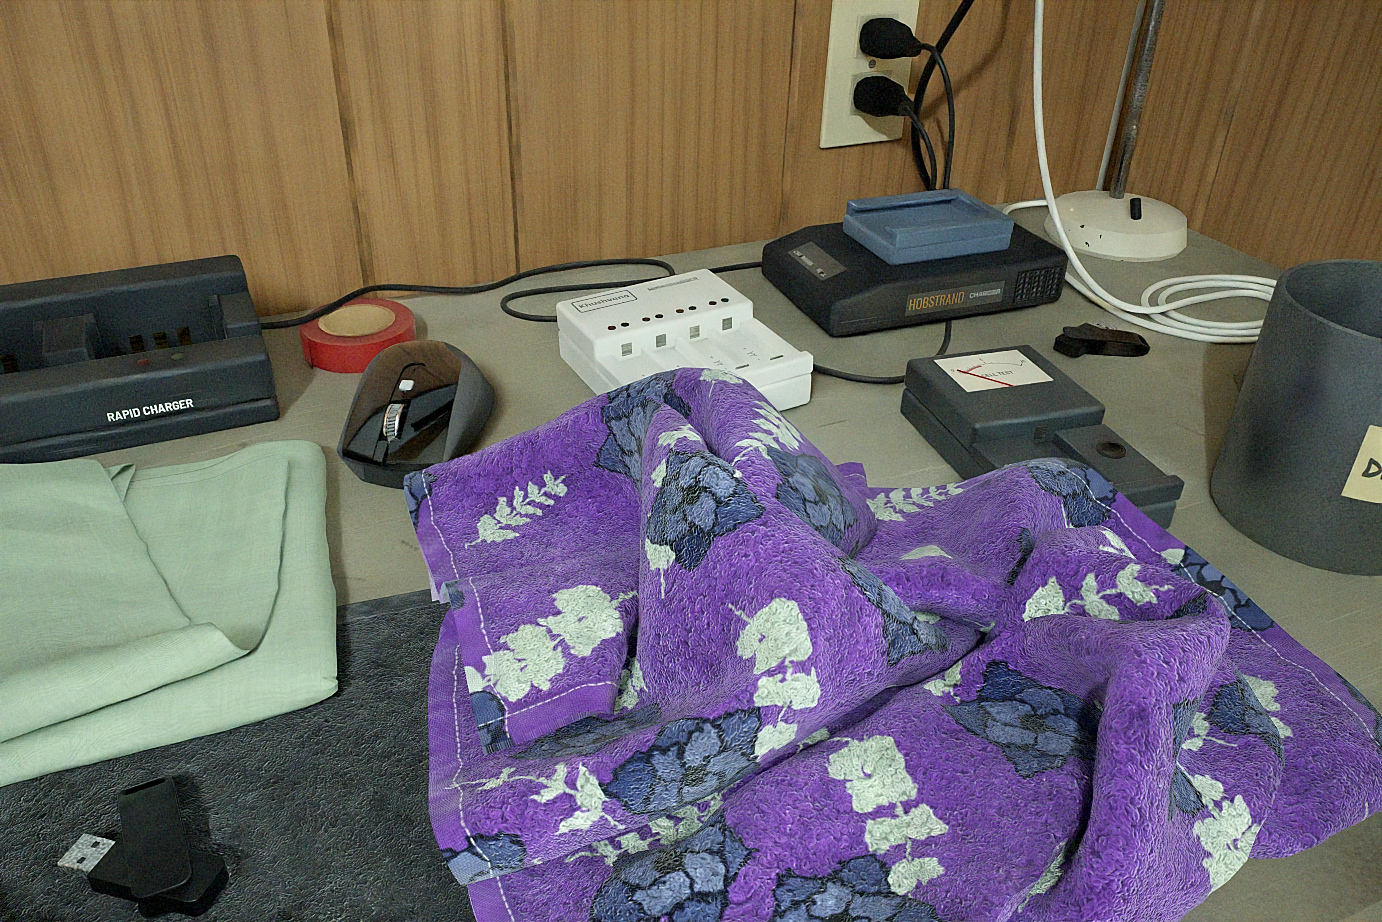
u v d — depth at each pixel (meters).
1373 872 0.362
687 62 0.734
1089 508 0.490
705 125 0.763
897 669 0.370
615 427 0.475
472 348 0.664
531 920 0.327
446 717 0.386
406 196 0.699
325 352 0.628
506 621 0.400
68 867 0.338
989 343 0.686
